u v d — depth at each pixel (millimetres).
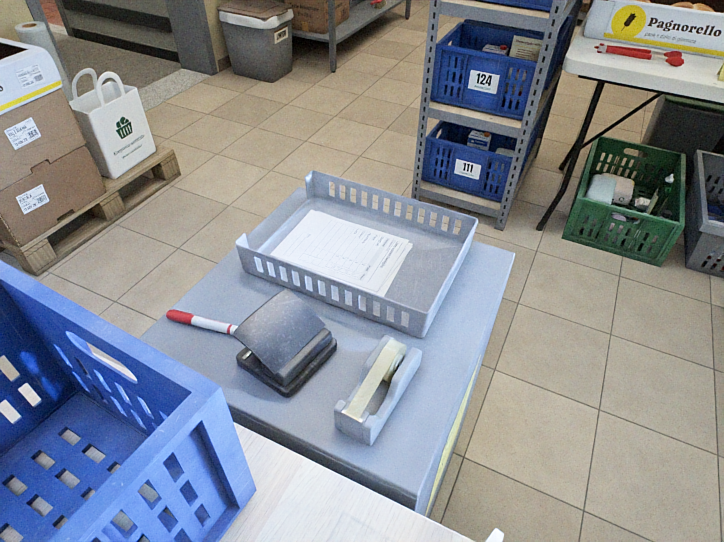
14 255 1808
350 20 3517
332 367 705
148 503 535
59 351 552
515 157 1885
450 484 1325
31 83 1603
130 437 590
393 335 751
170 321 758
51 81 1662
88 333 445
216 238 2037
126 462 354
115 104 1966
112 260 1923
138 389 476
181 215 2142
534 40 1864
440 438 631
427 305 793
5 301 507
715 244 1856
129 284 1831
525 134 1810
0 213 1645
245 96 3021
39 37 1972
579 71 1626
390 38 3848
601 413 1496
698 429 1466
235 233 2064
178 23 3078
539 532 1244
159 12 3187
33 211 1749
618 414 1495
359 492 559
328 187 972
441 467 906
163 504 415
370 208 957
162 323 755
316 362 691
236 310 778
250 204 2216
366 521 536
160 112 2836
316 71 3334
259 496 552
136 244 1996
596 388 1560
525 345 1677
